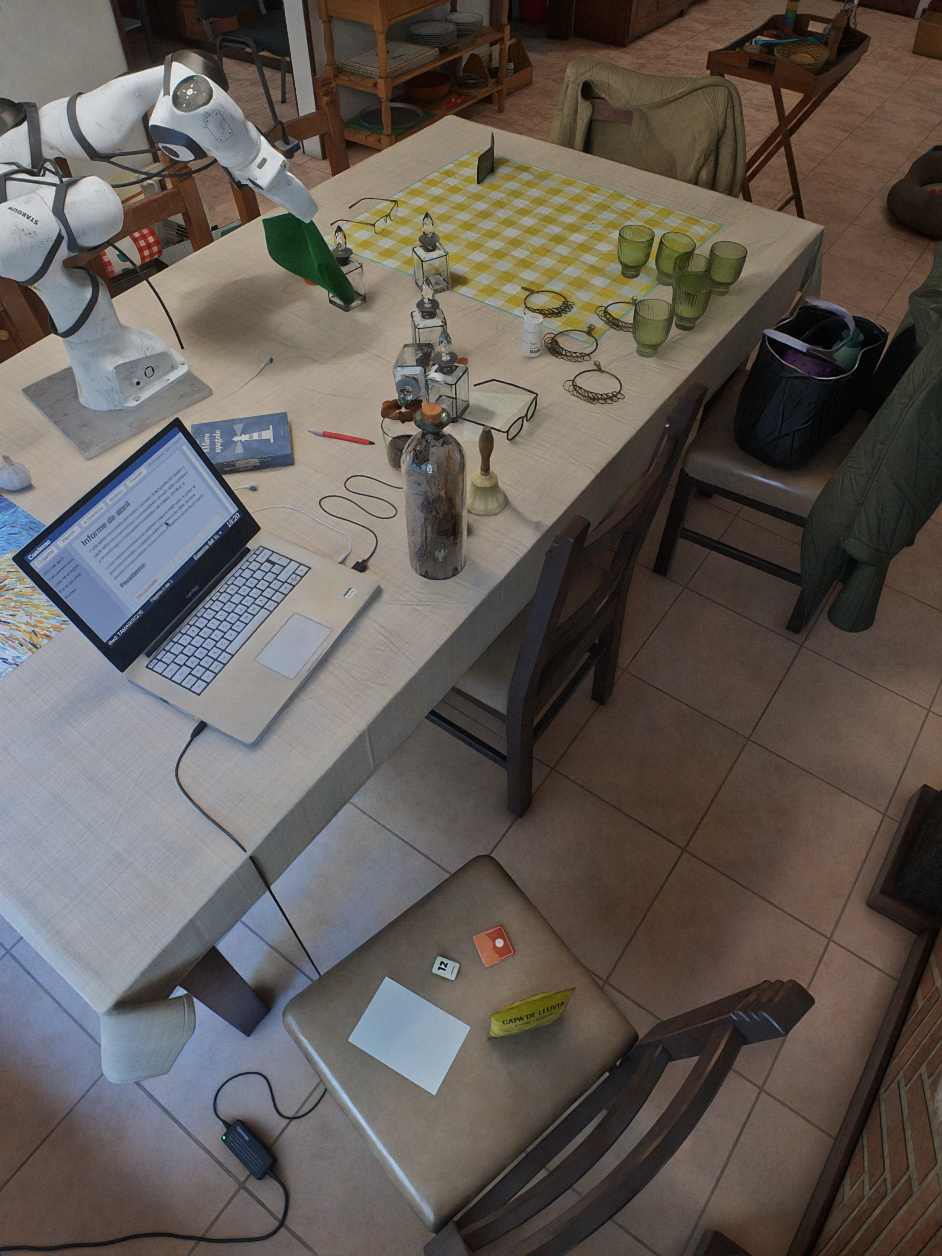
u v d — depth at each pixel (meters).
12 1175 1.423
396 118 3.916
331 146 2.280
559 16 5.029
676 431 1.333
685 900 1.741
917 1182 1.109
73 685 1.172
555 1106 1.109
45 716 1.140
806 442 1.807
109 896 0.983
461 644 1.287
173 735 1.121
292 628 1.217
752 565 2.109
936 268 1.639
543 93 4.536
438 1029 1.163
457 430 1.515
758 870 1.780
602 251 1.920
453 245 1.937
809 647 2.149
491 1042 1.153
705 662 2.121
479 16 3.980
